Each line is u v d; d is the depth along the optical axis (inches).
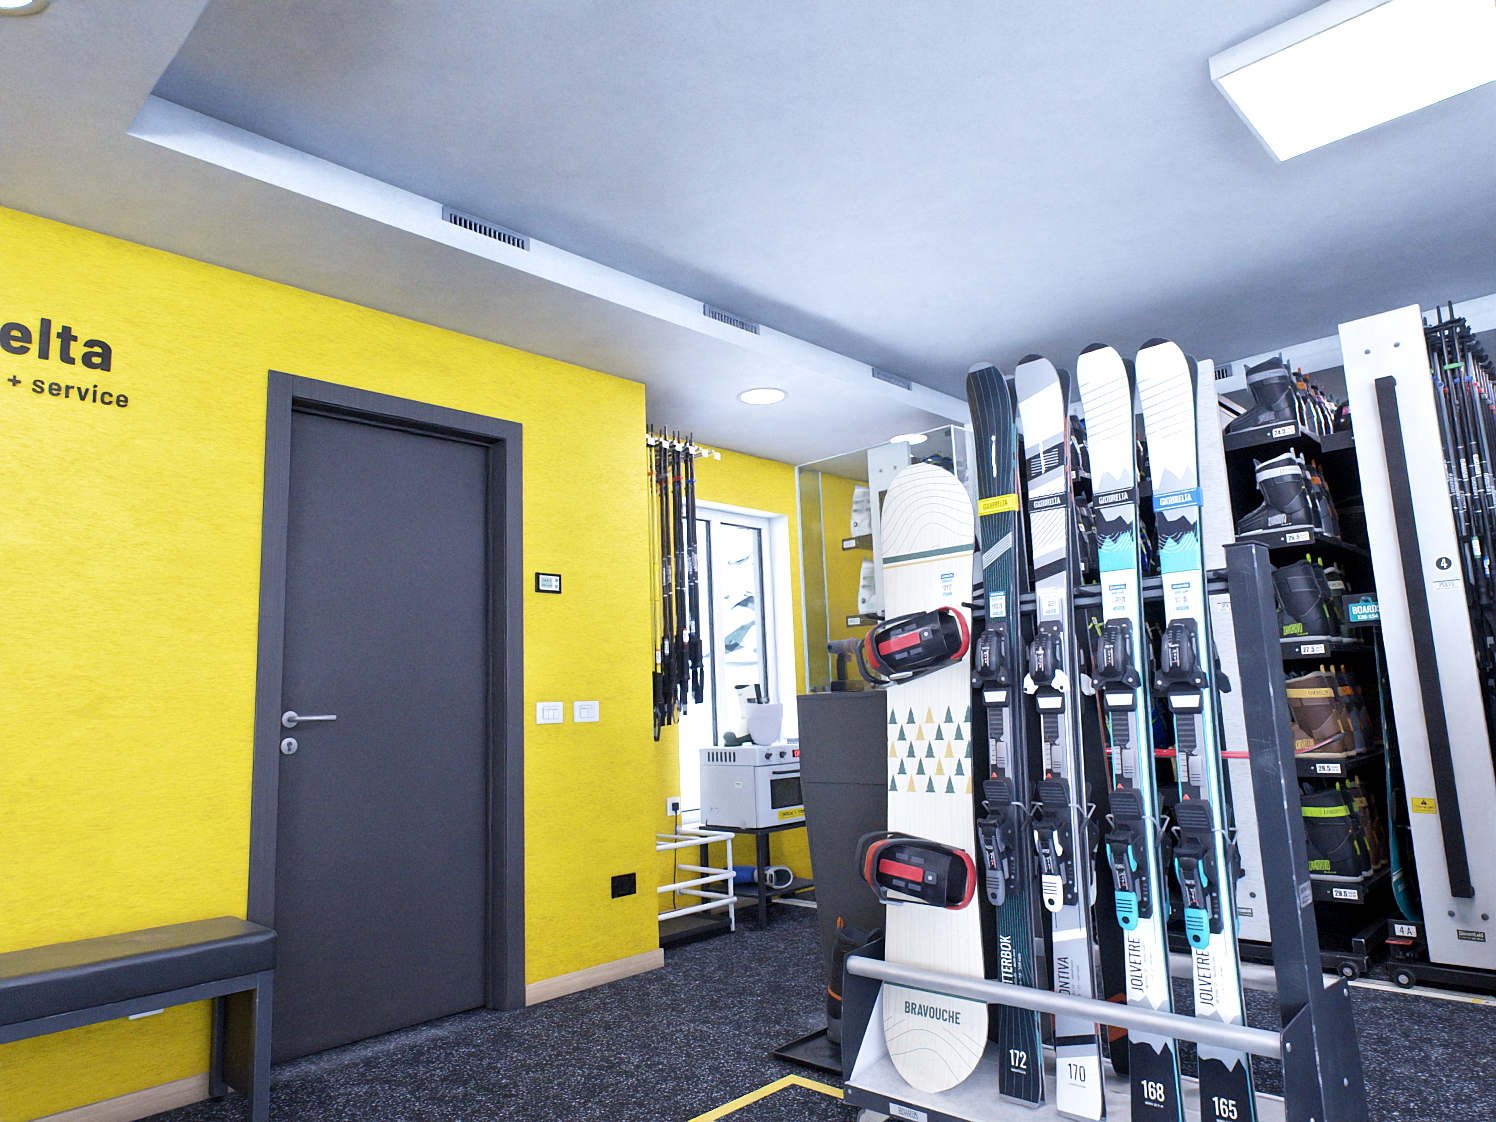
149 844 106.46
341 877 124.79
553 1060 114.26
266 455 120.81
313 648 126.26
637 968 150.75
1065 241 137.27
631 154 111.58
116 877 103.85
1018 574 92.21
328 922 122.86
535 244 130.41
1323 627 145.16
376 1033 125.24
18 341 104.01
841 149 112.31
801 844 214.45
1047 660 84.72
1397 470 132.56
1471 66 97.87
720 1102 100.01
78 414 107.26
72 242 109.17
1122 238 137.07
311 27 89.25
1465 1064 101.94
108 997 89.75
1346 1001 78.71
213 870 110.64
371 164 111.45
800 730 129.87
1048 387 91.83
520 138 107.63
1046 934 92.52
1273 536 147.74
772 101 102.90
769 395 178.27
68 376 107.08
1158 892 78.08
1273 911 74.01
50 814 100.47
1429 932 127.69
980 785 97.69
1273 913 74.00
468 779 139.56
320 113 101.81
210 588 114.54
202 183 102.01
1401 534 131.61
